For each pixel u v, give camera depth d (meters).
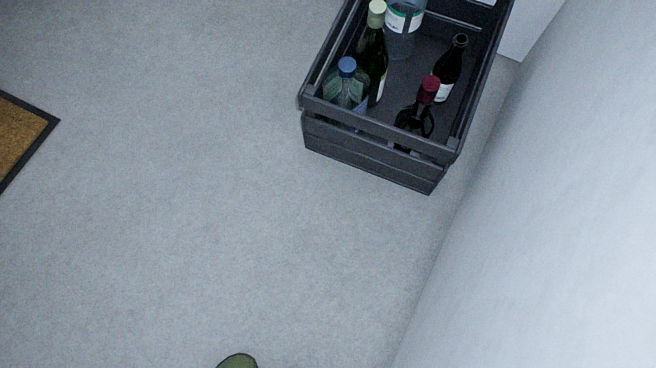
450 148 0.724
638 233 0.252
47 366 0.847
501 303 0.413
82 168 0.981
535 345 0.309
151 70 1.064
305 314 0.873
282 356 0.848
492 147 0.874
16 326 0.872
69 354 0.853
